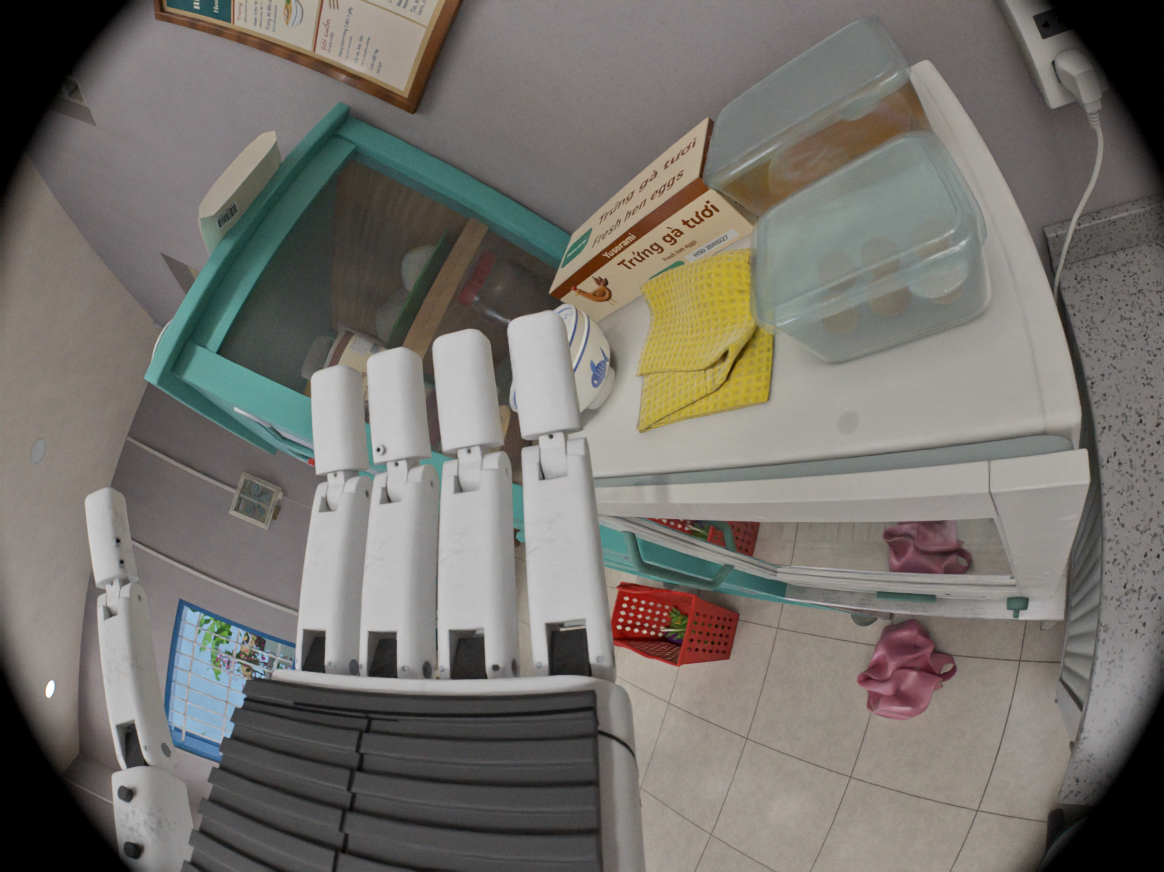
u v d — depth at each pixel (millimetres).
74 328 1035
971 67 197
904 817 645
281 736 53
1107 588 190
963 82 215
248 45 305
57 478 1127
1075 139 179
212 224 312
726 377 278
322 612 84
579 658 74
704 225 331
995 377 133
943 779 627
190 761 1648
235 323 373
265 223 385
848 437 192
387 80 389
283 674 67
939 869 472
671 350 333
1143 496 179
